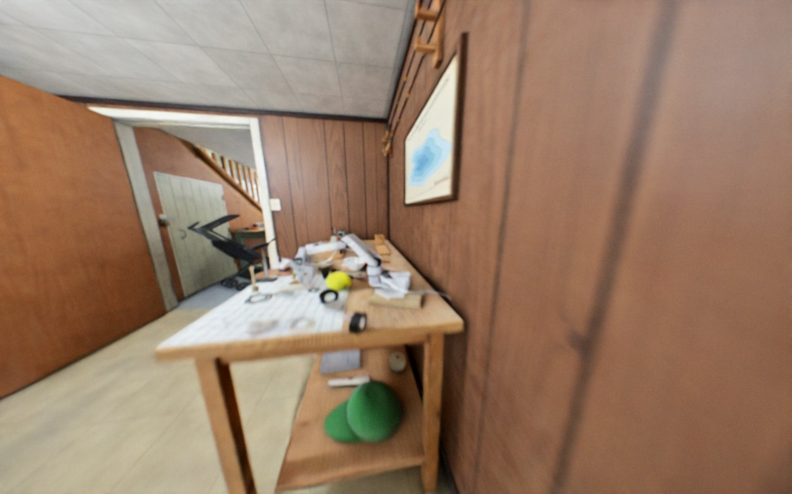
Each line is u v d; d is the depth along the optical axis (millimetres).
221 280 2470
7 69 1032
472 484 470
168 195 1829
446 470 607
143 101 1324
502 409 352
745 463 124
